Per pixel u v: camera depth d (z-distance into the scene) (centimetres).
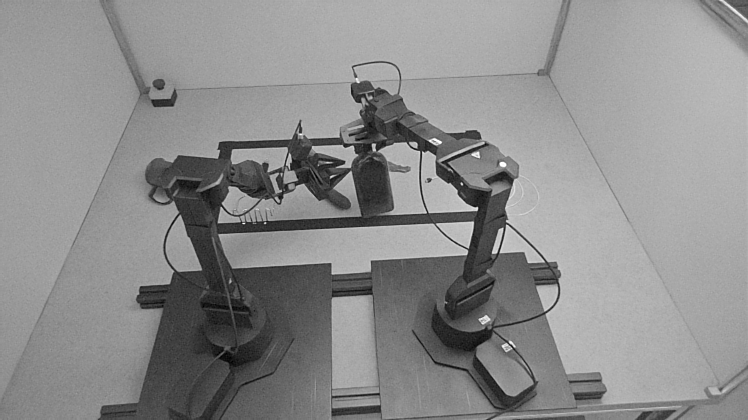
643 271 121.9
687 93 107.4
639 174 126.8
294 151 106.4
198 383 93.7
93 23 146.9
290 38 165.9
